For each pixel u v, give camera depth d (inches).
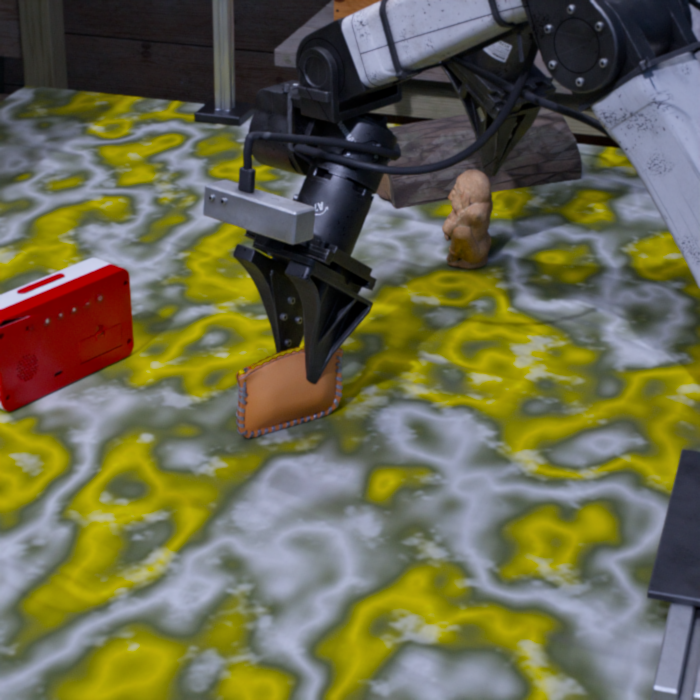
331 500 50.19
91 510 49.52
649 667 43.05
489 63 60.94
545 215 71.08
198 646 43.61
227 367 57.98
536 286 64.45
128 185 73.66
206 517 49.25
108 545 47.84
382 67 48.99
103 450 52.71
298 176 74.93
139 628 44.29
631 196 73.21
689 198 43.34
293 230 48.30
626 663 43.19
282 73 128.04
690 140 42.91
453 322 61.46
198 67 129.76
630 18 42.87
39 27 99.05
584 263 66.51
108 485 50.81
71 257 66.42
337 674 42.63
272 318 52.91
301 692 41.95
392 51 48.52
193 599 45.51
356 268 51.96
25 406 55.26
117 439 53.35
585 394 56.50
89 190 73.06
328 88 50.19
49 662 42.93
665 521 45.93
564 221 70.49
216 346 59.44
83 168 75.52
